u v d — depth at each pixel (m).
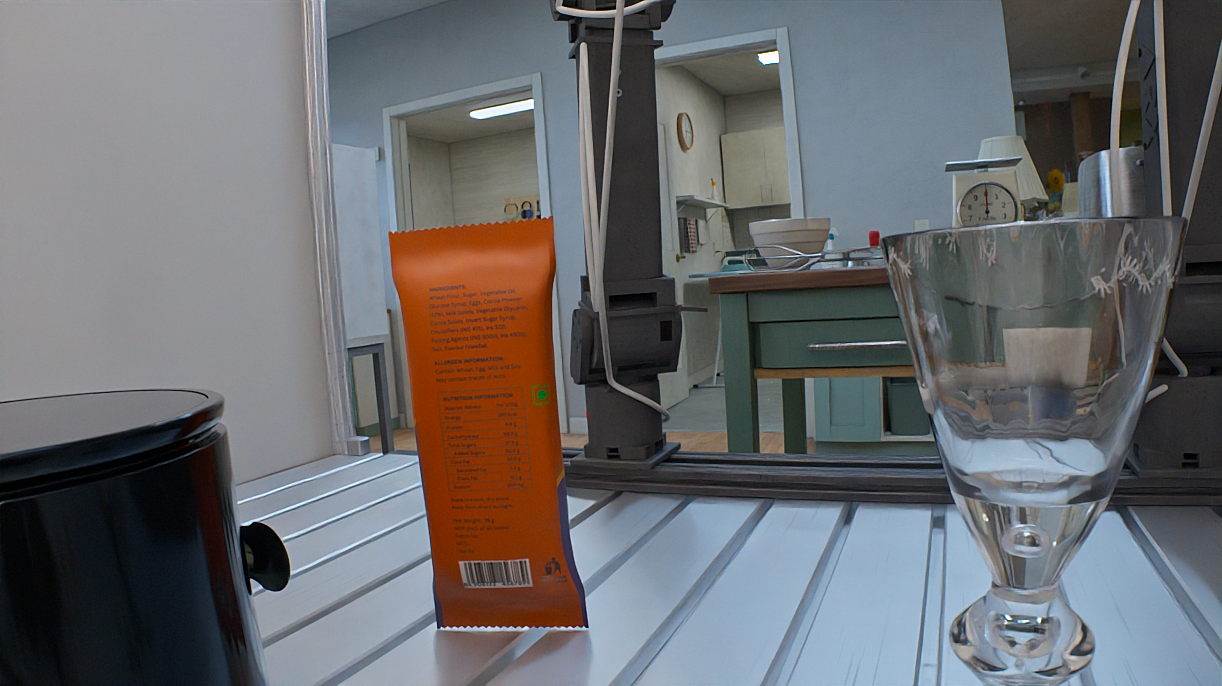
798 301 1.281
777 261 1.458
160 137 0.613
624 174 0.543
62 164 0.531
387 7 4.474
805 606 0.368
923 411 3.182
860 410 3.268
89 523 0.177
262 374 0.715
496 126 7.843
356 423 4.580
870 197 3.548
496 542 0.338
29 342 0.507
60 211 0.531
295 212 0.759
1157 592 0.311
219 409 0.238
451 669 0.320
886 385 3.503
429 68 4.578
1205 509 0.402
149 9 0.597
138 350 0.593
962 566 0.378
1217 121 0.367
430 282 0.333
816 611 0.352
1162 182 0.371
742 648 0.320
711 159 6.618
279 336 0.737
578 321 0.572
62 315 0.532
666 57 3.905
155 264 0.610
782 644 0.321
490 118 7.435
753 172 6.748
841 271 1.223
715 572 0.429
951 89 3.321
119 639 0.181
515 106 6.788
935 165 3.396
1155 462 0.420
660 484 0.575
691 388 5.769
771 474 0.534
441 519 0.340
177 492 0.205
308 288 0.774
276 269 0.735
